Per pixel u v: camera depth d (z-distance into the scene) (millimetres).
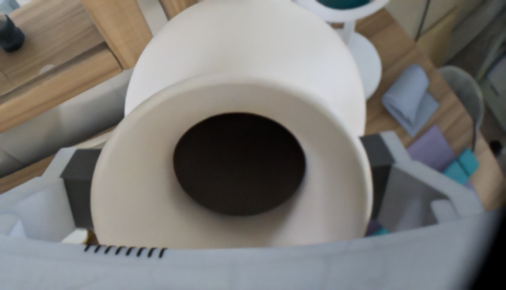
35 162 697
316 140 74
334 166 72
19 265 61
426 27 795
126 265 57
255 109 81
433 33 818
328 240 73
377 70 458
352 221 68
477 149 327
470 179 317
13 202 92
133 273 55
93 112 629
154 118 85
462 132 352
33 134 631
